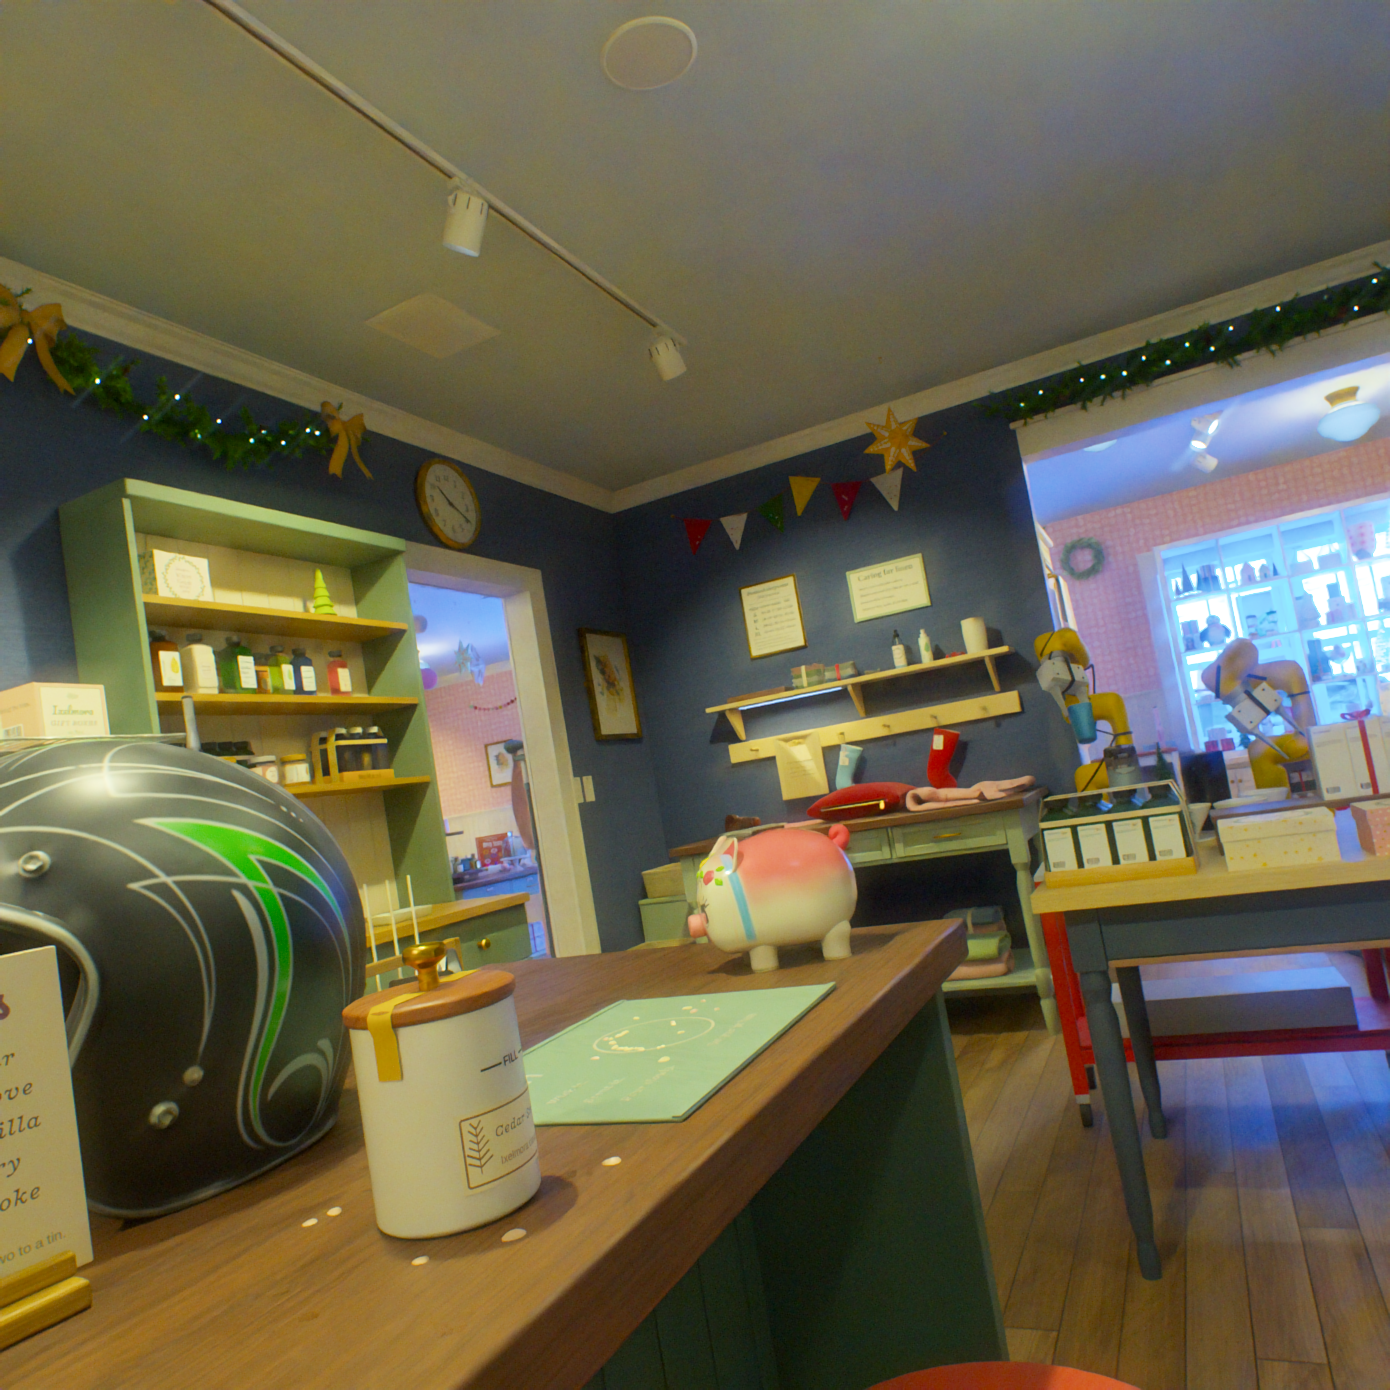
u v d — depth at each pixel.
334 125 2.276
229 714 2.915
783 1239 1.092
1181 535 7.459
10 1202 0.429
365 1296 0.396
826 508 4.822
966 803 3.833
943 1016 1.029
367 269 2.862
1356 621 6.749
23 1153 0.436
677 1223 0.454
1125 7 2.326
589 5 2.059
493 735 10.152
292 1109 0.588
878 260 3.302
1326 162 3.162
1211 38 2.484
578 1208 0.448
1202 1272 2.001
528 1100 0.480
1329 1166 2.354
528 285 3.092
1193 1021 2.779
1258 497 7.244
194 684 2.657
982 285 3.607
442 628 7.947
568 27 2.107
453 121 2.327
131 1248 0.493
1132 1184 2.012
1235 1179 2.369
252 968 0.559
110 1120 0.510
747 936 0.926
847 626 4.783
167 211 2.471
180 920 0.536
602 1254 0.402
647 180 2.671
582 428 4.312
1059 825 2.079
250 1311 0.400
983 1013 4.218
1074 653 2.862
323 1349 0.359
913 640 4.648
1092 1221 2.283
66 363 2.636
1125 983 2.692
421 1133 0.442
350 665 3.400
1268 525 6.875
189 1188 0.540
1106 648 7.687
